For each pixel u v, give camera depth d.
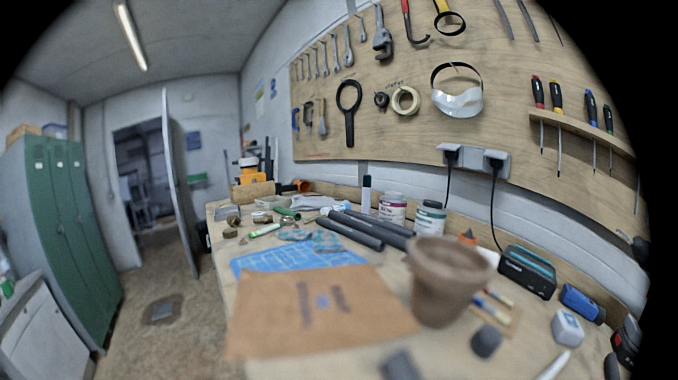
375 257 0.391
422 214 0.450
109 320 1.149
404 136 0.533
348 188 0.874
